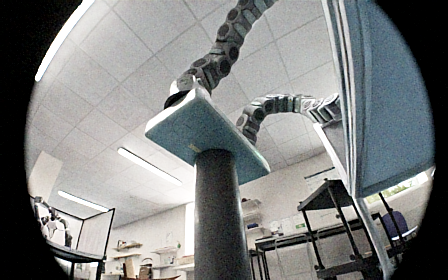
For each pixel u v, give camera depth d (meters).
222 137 0.652
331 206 2.056
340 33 0.330
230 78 2.220
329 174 3.430
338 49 0.368
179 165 3.535
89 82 2.008
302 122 2.959
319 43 1.962
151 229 5.143
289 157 3.726
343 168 1.216
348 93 0.448
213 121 0.588
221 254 0.467
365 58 0.339
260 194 3.978
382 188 0.974
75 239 2.443
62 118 2.334
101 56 1.803
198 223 0.545
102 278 4.314
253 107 0.996
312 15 1.720
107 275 4.479
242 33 0.770
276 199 3.735
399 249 1.231
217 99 2.440
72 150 2.870
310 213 3.256
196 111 0.549
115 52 1.800
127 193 4.217
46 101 2.073
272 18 1.728
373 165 0.817
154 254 4.604
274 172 4.078
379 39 0.349
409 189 2.544
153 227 5.144
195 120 0.577
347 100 0.479
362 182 0.842
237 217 0.556
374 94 0.475
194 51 1.919
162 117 0.588
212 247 0.481
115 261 5.229
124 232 5.718
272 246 2.930
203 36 1.808
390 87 0.458
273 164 3.871
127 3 1.465
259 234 3.538
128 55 1.849
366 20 0.278
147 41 1.770
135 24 1.624
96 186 3.843
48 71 1.770
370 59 0.341
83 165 3.216
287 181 3.812
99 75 1.965
